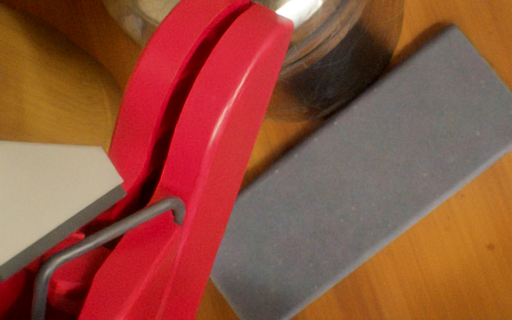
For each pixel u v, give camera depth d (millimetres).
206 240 169
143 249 143
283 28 153
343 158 285
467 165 277
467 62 278
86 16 331
